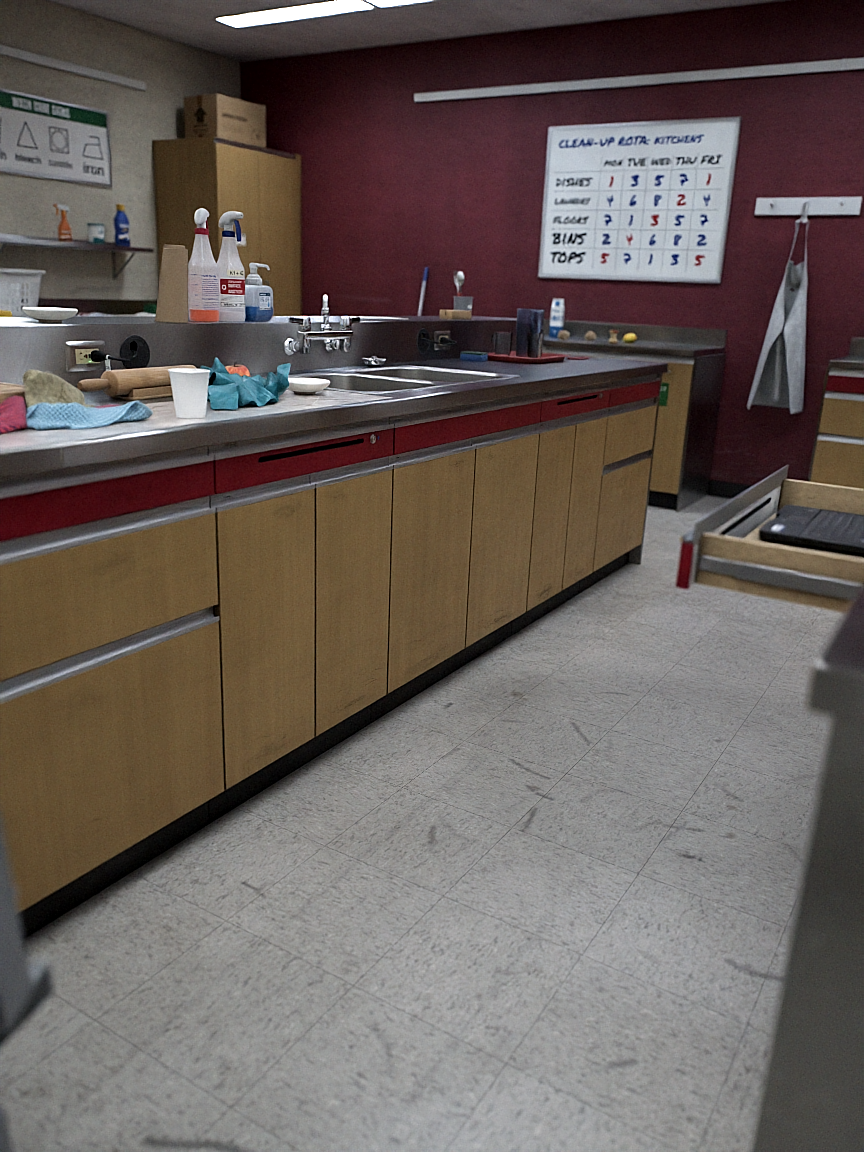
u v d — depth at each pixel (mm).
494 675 2954
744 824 2173
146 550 1696
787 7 4974
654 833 2121
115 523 1644
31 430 1584
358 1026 1531
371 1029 1526
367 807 2176
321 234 6901
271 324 2746
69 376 2193
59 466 1478
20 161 5600
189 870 1916
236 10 5606
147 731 1787
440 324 3540
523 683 2903
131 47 6111
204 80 6673
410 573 2514
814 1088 796
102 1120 1341
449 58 6046
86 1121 1338
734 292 5461
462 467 2646
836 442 4790
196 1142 1313
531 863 1989
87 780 1682
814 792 2329
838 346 5236
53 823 1635
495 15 5470
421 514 2503
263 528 1961
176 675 1825
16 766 1545
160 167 6399
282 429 1919
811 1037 786
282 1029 1519
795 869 2009
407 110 6292
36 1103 1364
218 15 5722
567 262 5942
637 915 1837
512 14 5440
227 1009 1555
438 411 2506
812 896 755
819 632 3471
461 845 2043
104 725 1691
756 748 2546
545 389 2967
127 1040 1483
